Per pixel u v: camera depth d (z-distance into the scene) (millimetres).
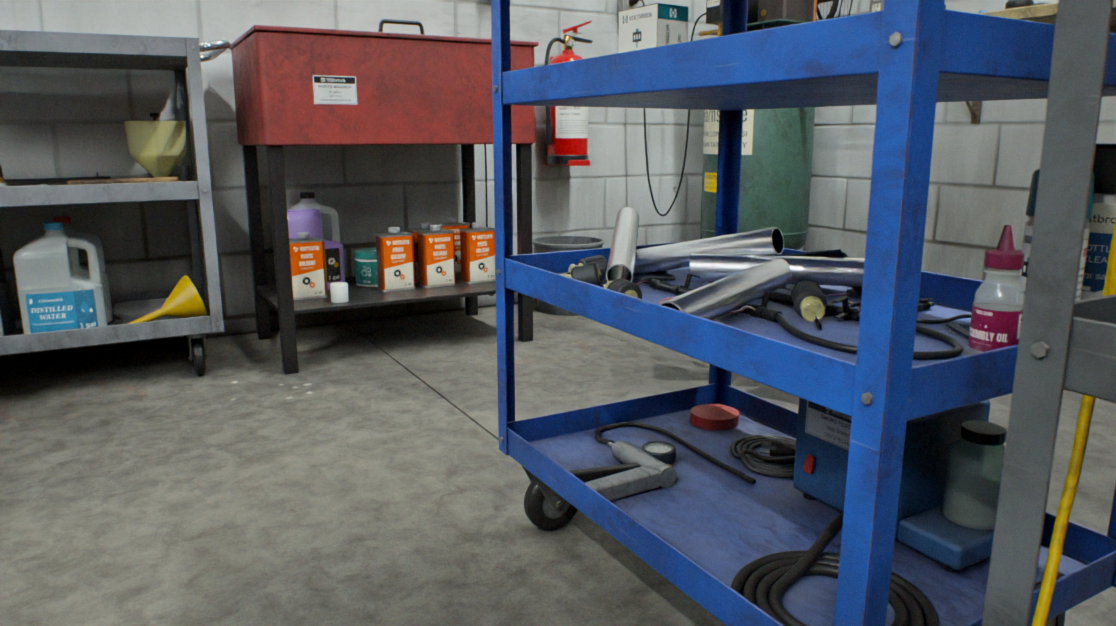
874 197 599
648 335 886
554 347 2399
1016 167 2502
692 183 3325
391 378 2089
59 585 1110
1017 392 495
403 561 1183
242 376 2104
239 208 2478
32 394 1949
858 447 637
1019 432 496
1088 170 444
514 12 2804
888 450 624
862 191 3038
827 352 827
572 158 2832
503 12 1151
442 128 2195
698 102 1081
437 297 2296
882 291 602
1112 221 795
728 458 1239
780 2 2764
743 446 1268
